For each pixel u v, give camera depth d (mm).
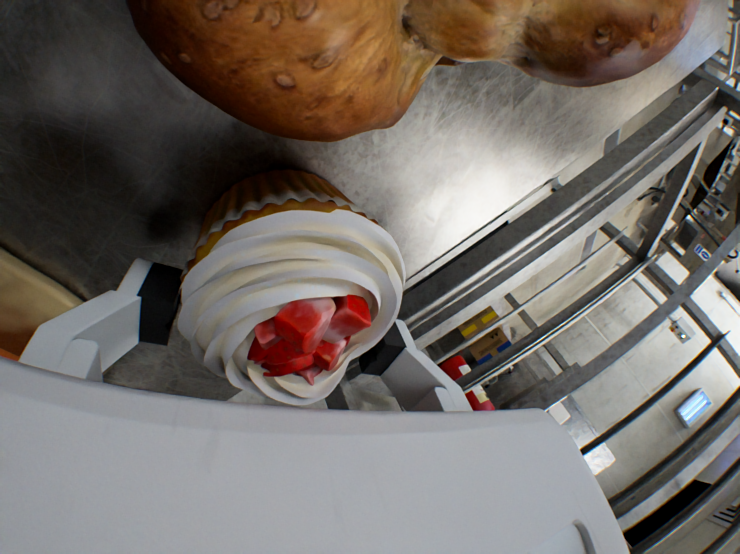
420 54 52
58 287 79
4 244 63
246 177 86
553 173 139
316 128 52
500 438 75
